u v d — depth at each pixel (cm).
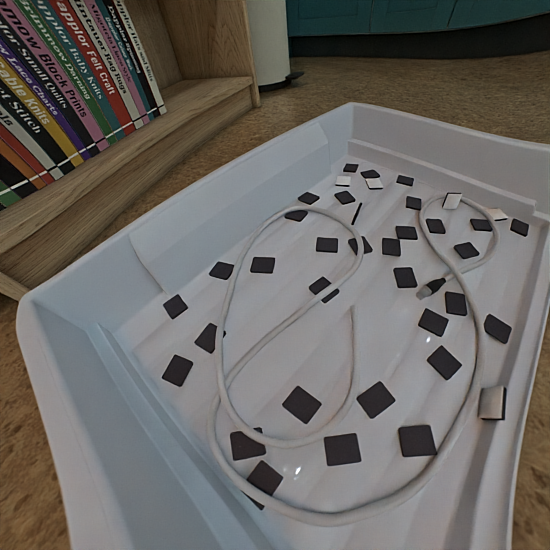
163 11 66.0
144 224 27.9
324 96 82.9
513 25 104.6
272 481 19.2
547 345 24.9
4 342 30.7
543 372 23.3
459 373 23.7
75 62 37.2
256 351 27.2
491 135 35.5
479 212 39.2
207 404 24.5
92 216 41.8
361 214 40.3
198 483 17.6
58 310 24.1
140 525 12.2
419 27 110.1
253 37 77.6
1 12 31.2
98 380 20.6
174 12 65.2
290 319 29.0
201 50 70.3
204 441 22.0
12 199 34.6
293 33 130.0
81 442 13.9
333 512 17.9
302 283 32.6
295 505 18.6
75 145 40.2
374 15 112.6
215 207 33.1
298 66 121.7
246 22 61.4
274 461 20.8
